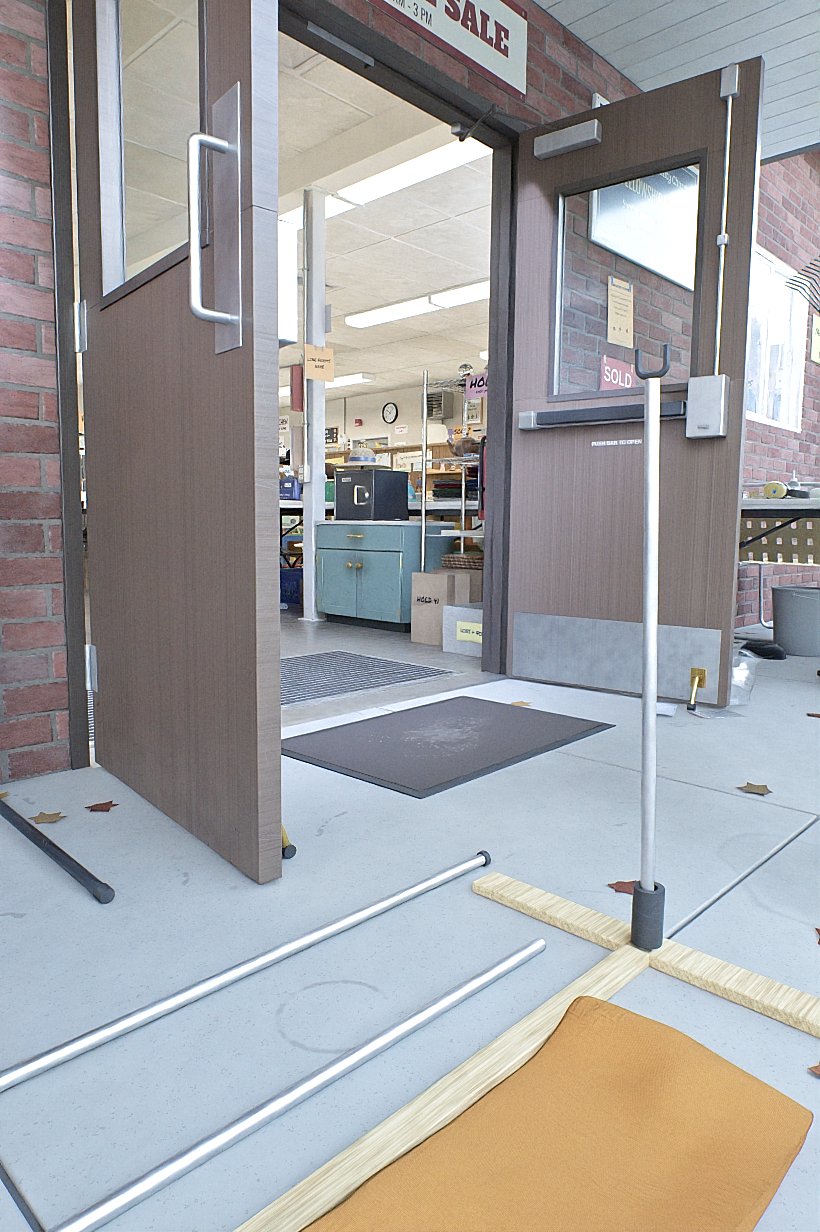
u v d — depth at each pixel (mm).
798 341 5297
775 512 3599
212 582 1372
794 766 2034
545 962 1106
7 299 1734
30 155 1741
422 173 4658
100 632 1860
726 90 2450
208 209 1298
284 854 1431
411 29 2508
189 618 1457
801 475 5421
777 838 1559
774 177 4670
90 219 1747
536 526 3007
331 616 4848
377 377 11710
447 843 1515
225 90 1232
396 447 9192
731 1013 994
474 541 6918
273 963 1086
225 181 1245
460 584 3983
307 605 4939
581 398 2852
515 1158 748
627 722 2471
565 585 2954
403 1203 683
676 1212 680
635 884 1128
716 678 2648
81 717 1929
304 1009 991
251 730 1292
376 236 5947
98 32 1645
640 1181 724
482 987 1031
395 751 2104
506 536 3154
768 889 1338
